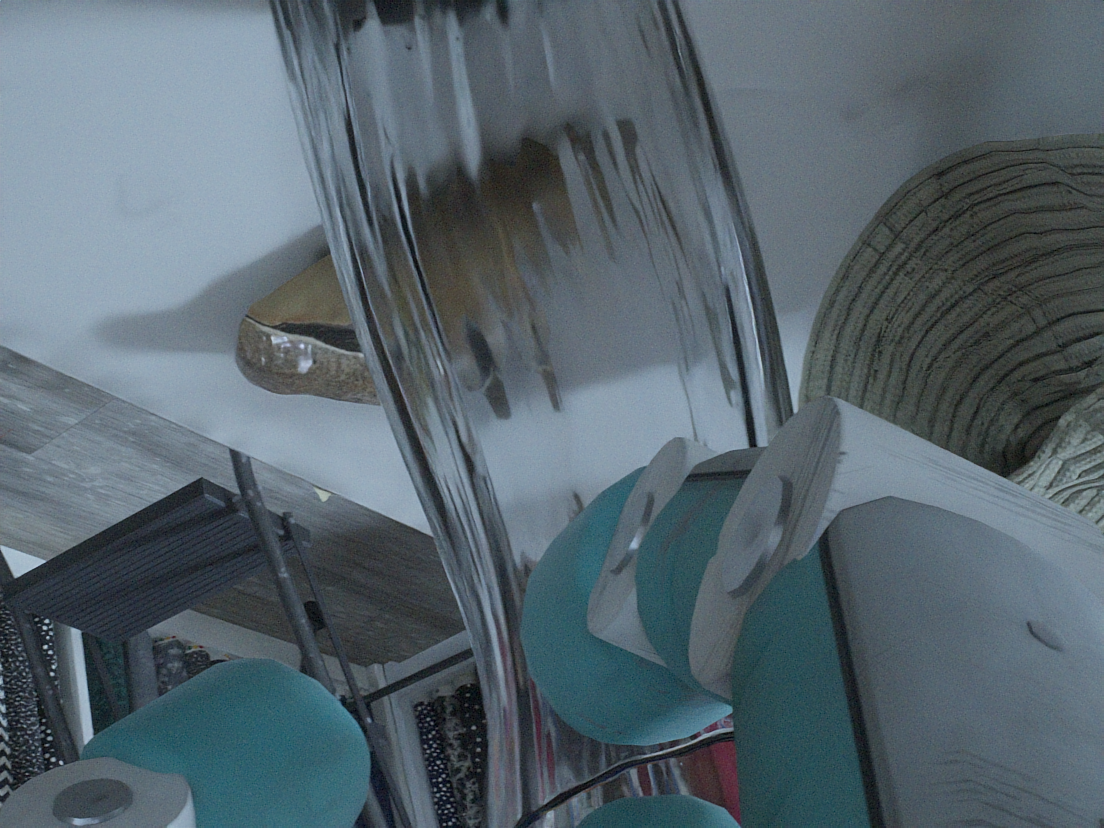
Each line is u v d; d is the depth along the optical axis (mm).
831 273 530
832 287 532
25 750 2261
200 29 384
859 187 495
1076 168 417
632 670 134
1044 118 486
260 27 388
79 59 383
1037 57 461
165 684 2585
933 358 526
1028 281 483
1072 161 417
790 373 576
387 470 569
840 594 83
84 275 448
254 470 2419
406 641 3014
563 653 142
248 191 436
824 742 75
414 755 2986
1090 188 417
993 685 73
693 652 100
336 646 2059
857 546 85
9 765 2215
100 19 374
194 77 397
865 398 553
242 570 2140
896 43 444
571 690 144
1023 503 95
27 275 443
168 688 2582
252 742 149
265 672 157
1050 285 481
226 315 478
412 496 588
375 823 1915
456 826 2922
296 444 543
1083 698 75
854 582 82
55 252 438
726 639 95
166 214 436
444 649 3039
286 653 2891
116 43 382
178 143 414
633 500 136
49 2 366
